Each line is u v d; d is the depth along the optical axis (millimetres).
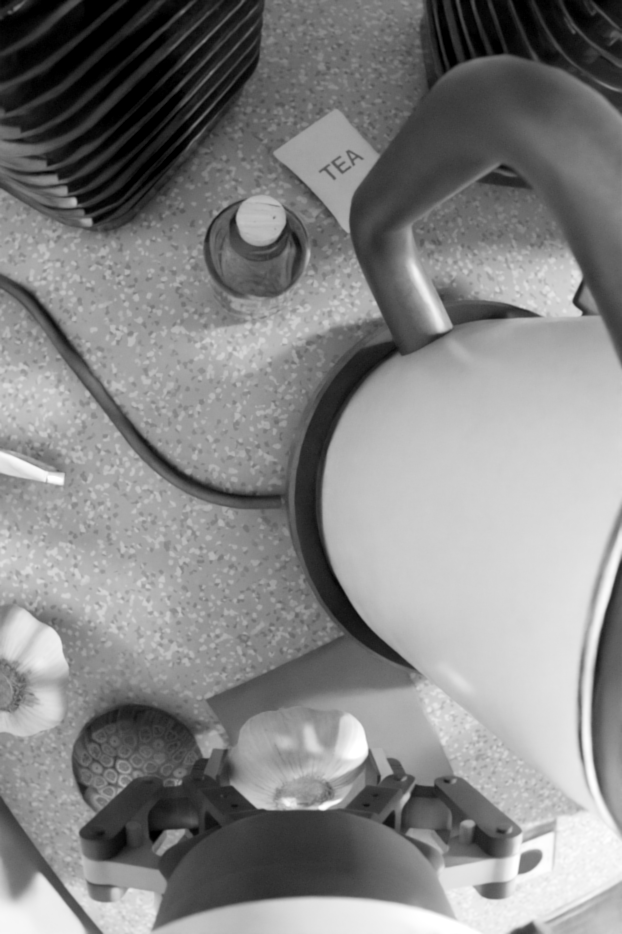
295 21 268
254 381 288
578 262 102
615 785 86
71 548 286
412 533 163
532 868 341
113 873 154
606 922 571
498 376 153
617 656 83
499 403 142
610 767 85
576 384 119
